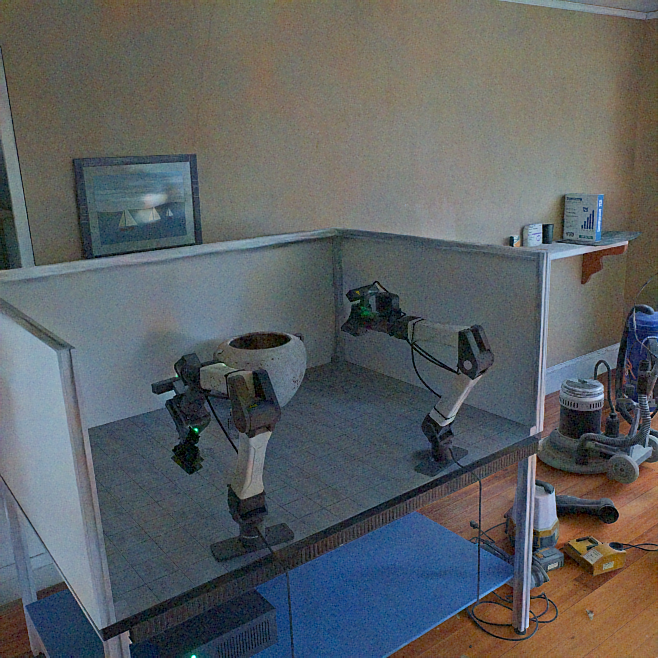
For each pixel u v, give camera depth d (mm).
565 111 4217
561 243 4258
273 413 1497
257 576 1566
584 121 4352
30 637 2367
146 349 2474
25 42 2365
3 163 2538
